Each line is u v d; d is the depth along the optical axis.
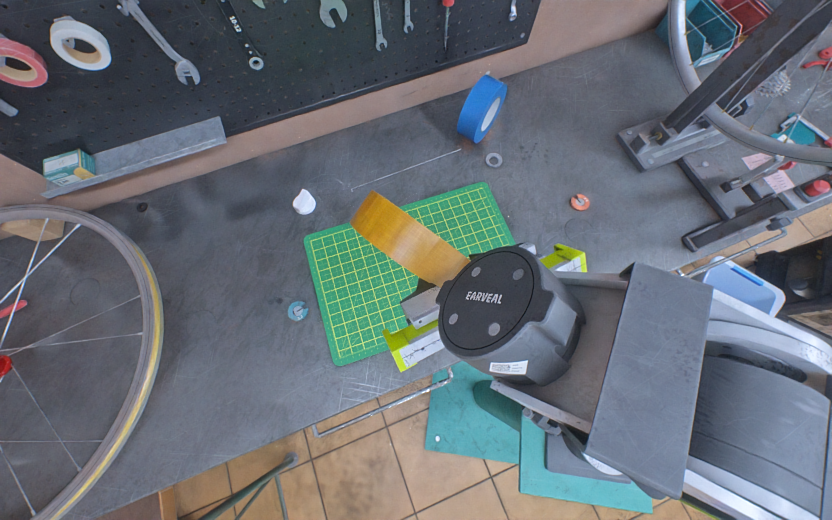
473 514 1.298
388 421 1.409
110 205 0.763
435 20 0.659
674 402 0.109
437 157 0.797
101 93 0.548
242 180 0.782
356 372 0.638
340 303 0.680
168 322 0.673
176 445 0.599
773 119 0.830
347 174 0.786
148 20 0.479
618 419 0.109
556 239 0.727
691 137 0.787
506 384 0.166
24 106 0.523
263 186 0.777
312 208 0.749
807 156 0.581
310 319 0.673
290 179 0.782
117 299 0.689
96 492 0.576
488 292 0.156
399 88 0.801
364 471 1.349
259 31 0.555
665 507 1.301
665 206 0.752
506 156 0.799
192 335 0.664
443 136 0.820
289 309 0.672
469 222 0.738
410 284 0.692
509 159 0.797
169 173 0.767
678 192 0.764
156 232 0.739
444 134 0.822
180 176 0.787
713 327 0.133
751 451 0.110
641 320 0.122
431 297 0.276
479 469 1.348
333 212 0.753
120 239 0.631
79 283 0.701
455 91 0.883
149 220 0.749
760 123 0.827
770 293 1.249
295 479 1.341
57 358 0.651
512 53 0.839
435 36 0.691
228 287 0.696
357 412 1.421
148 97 0.582
